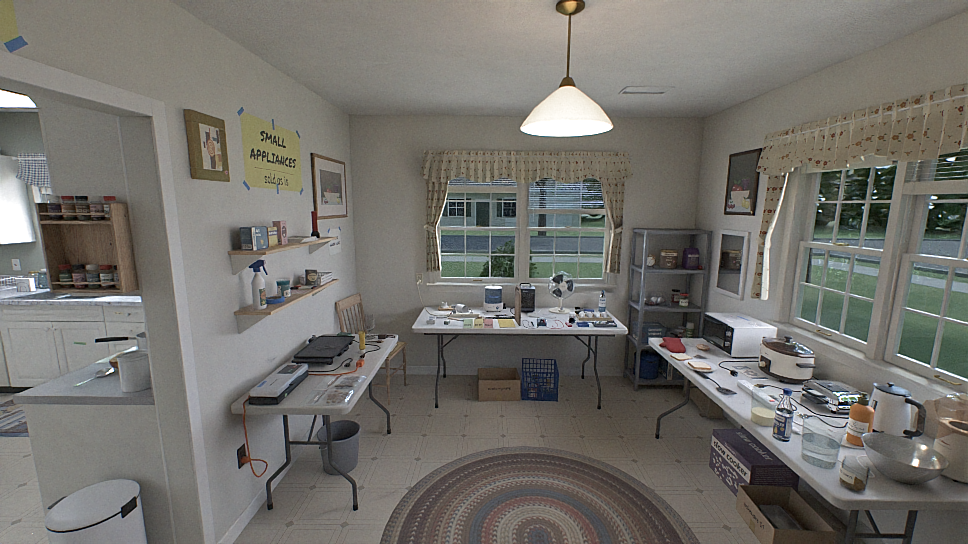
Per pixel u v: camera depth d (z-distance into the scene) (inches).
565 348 170.45
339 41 85.39
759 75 105.21
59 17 51.00
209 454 79.18
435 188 155.60
